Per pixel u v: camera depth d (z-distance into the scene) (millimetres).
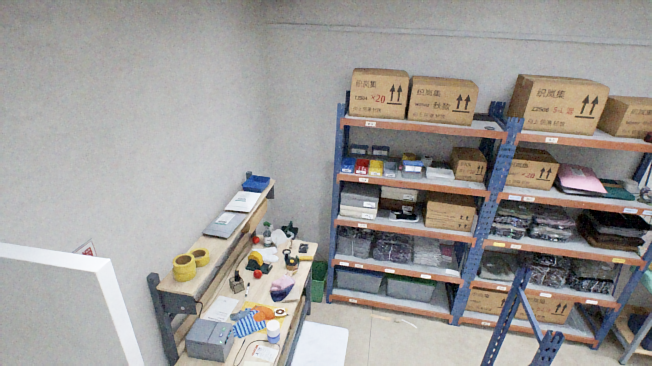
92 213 1314
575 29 2400
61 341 779
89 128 1252
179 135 1816
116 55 1333
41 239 1120
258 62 2763
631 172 2743
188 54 1804
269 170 3381
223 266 2491
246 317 2152
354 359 2846
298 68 2926
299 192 3482
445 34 2564
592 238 2670
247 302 2306
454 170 2721
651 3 2247
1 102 951
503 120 2567
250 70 2626
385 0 2565
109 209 1396
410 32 2607
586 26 2378
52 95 1097
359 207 2883
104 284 671
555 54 2492
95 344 759
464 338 3057
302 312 3015
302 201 3523
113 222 1427
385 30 2637
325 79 2921
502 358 2886
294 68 2933
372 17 2635
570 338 2970
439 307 3216
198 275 1713
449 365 2817
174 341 1863
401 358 2865
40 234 1114
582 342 3045
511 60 2569
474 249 2773
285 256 2681
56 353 807
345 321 3194
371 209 2860
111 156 1373
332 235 3003
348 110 2710
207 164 2150
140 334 1693
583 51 2448
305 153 3272
